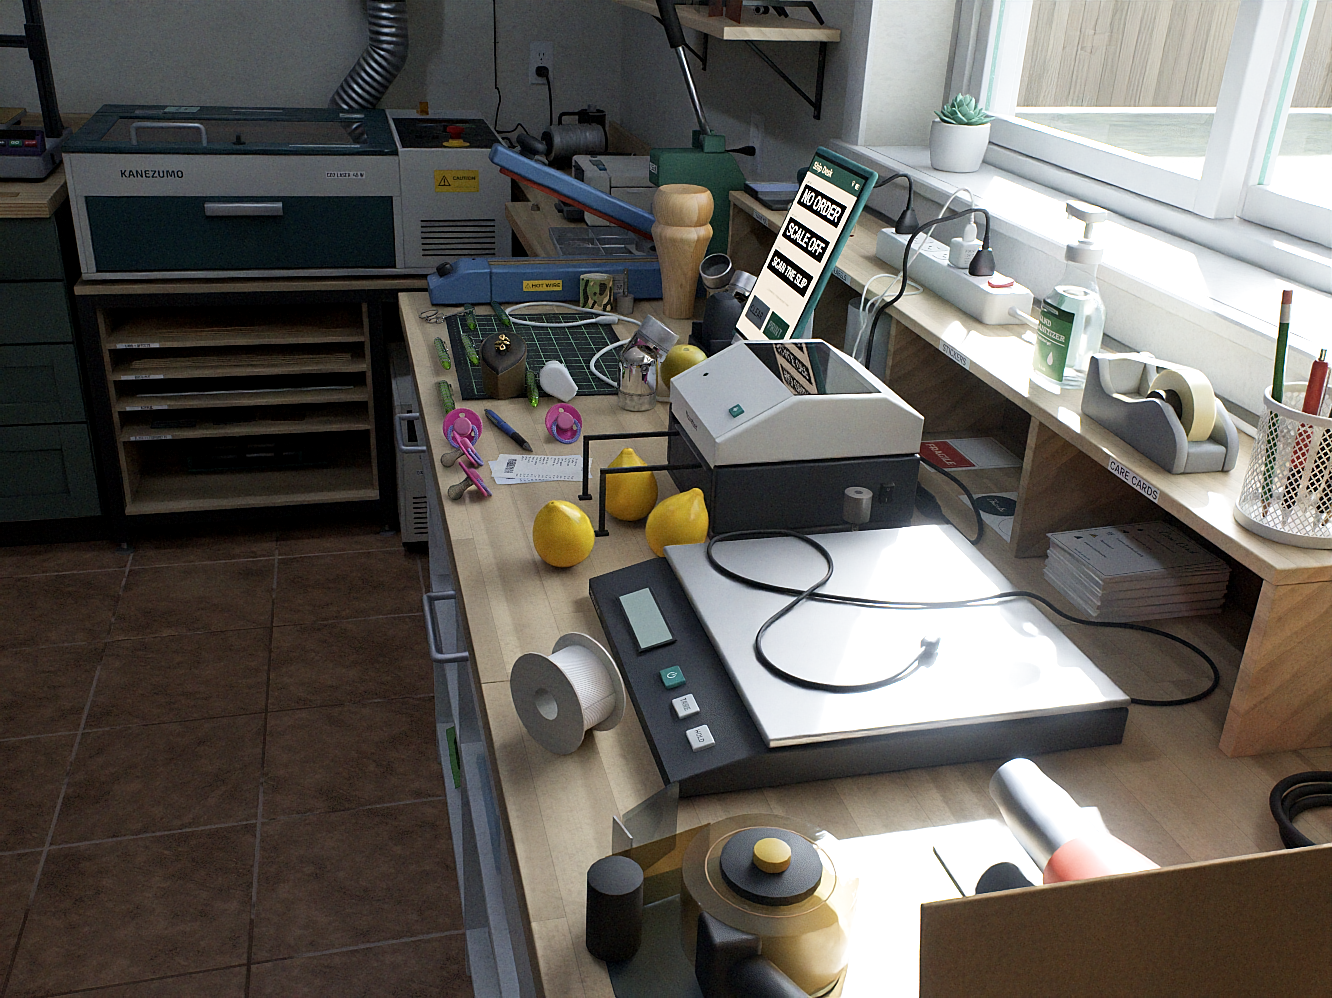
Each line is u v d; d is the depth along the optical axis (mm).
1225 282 1279
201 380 3070
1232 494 990
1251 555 899
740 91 2572
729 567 1089
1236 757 945
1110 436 1095
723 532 1213
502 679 996
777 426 1179
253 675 2599
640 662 988
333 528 3226
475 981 1767
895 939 759
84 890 2025
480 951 1817
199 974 1877
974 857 825
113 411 2937
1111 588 1103
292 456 3319
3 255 2727
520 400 1570
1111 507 1232
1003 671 954
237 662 2641
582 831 835
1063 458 1193
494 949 1381
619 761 906
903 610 1033
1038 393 1190
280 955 1915
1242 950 448
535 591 1128
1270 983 453
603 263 1979
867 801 877
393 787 2287
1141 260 1353
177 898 2016
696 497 1172
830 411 1186
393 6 3248
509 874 984
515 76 3541
